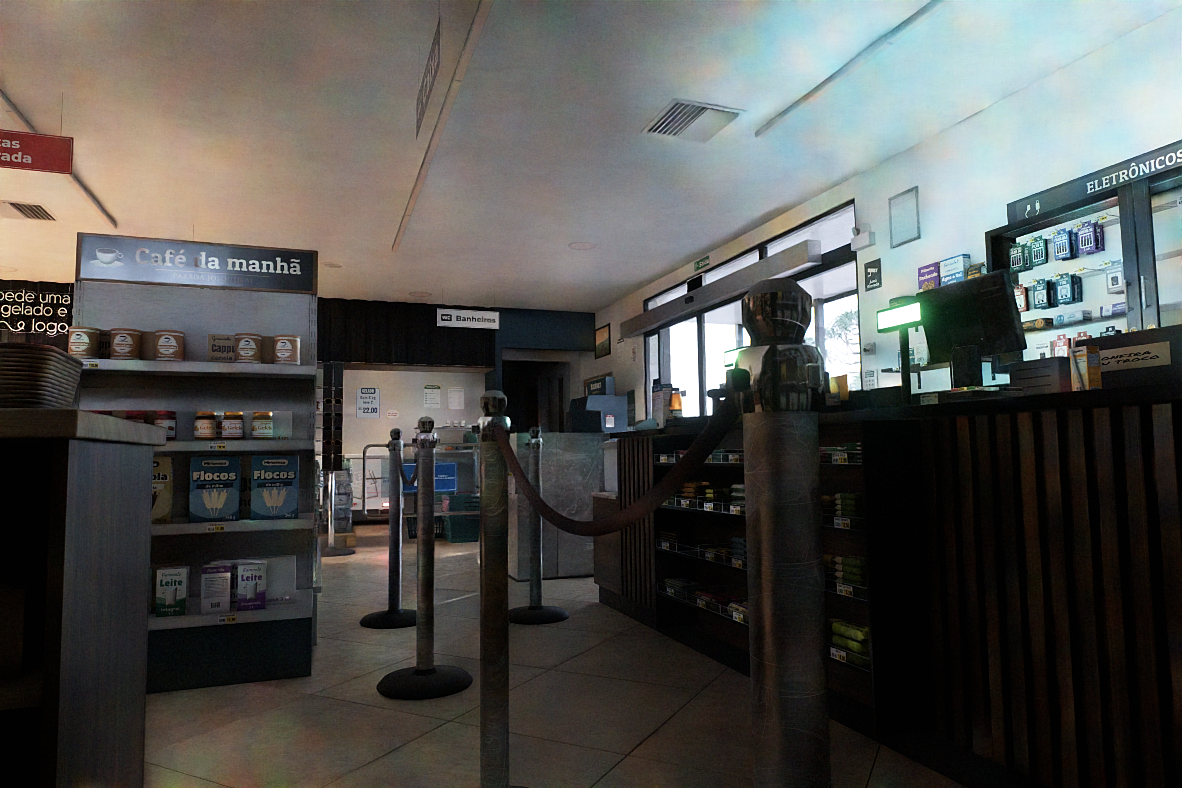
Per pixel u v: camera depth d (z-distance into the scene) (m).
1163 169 3.231
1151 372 1.624
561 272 7.796
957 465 1.769
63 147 3.819
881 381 4.915
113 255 2.955
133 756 1.429
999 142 4.082
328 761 1.966
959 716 1.731
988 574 1.662
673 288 7.867
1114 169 3.432
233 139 4.446
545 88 3.885
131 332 2.747
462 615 3.761
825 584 1.993
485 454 1.630
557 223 6.149
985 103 4.117
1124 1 3.188
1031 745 1.567
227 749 2.056
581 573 4.895
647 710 2.327
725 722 2.213
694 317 7.305
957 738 1.736
